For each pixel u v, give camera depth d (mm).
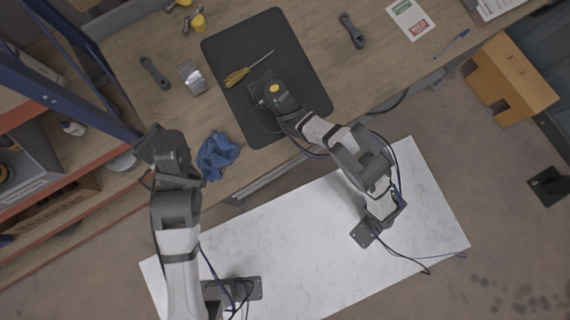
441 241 1068
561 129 1940
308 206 1086
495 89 1923
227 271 1059
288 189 2012
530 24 1769
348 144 749
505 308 1908
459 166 2025
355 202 1087
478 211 1986
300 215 1082
